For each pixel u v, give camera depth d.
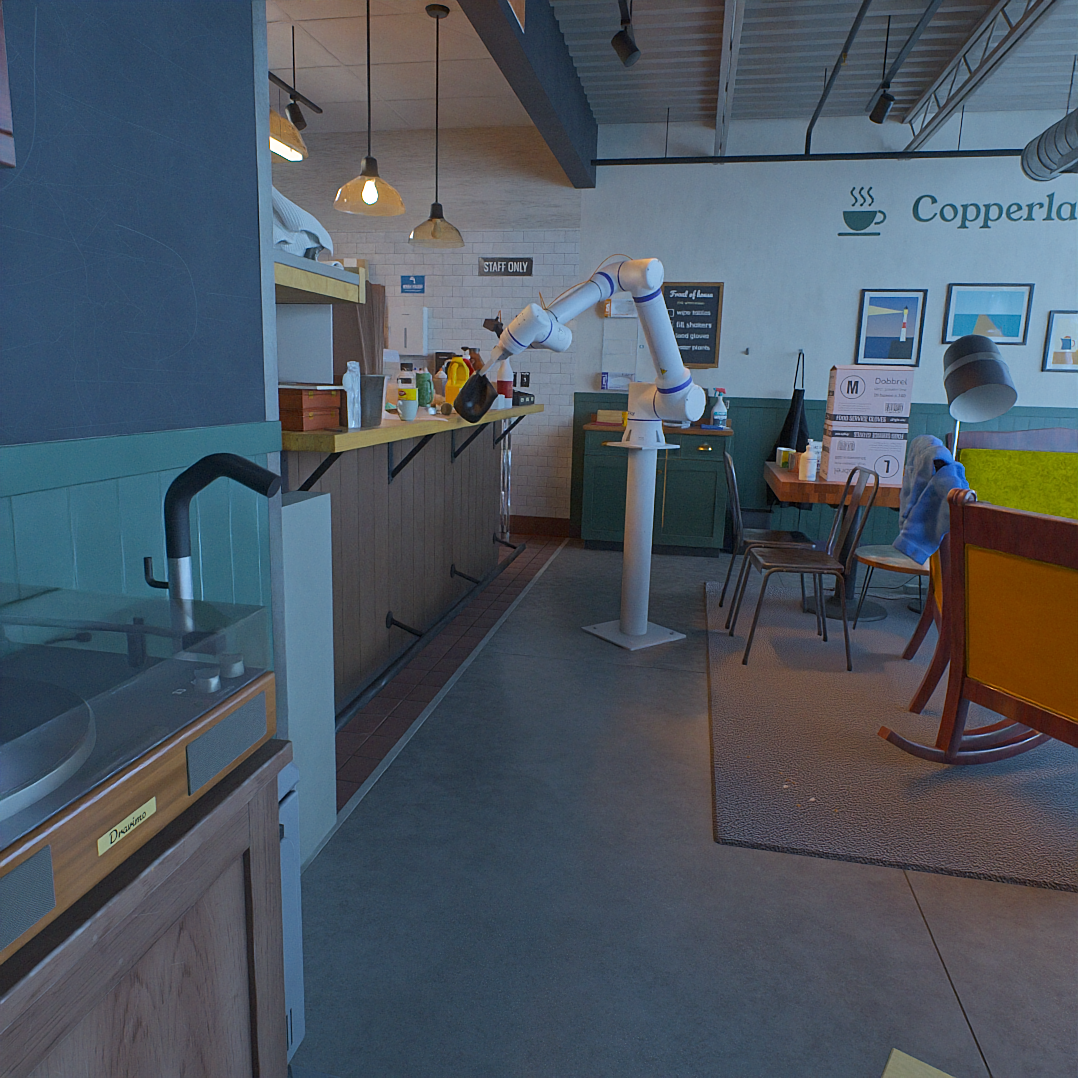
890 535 5.750
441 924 1.813
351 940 1.754
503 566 4.328
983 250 5.312
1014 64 4.346
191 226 1.260
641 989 1.636
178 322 1.244
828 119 5.357
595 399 5.988
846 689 3.249
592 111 5.343
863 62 4.376
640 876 2.008
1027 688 2.317
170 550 0.995
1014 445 4.444
